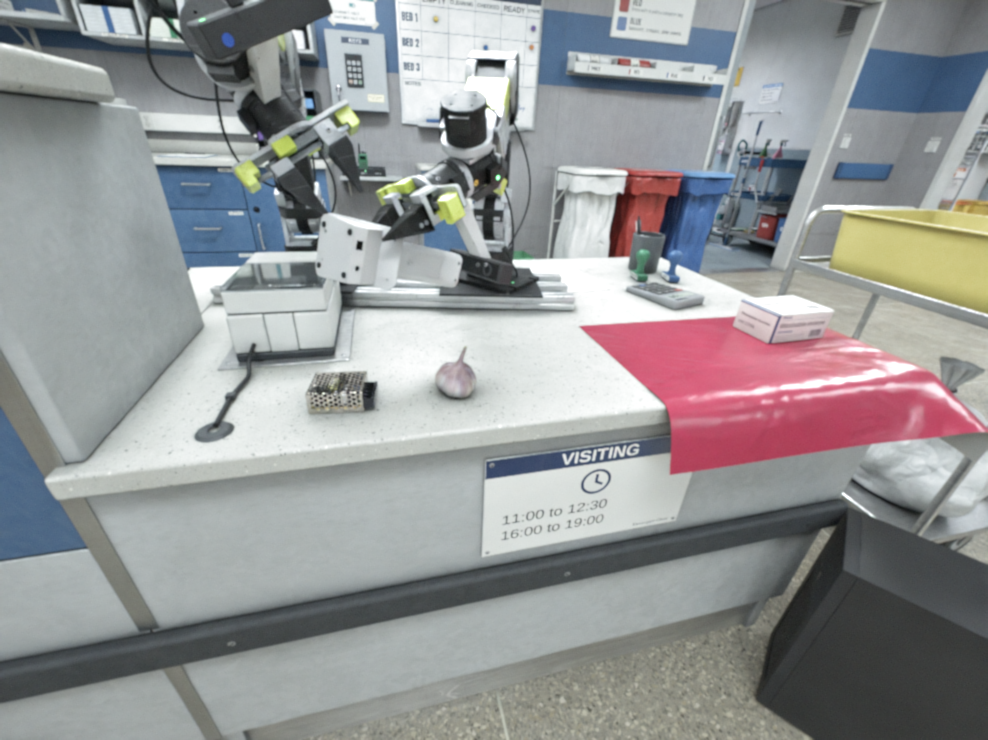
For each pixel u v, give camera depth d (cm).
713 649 100.0
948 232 96.1
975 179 528.4
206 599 55.2
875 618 69.3
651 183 296.3
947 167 361.2
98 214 47.8
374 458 48.6
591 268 117.4
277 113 48.4
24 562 46.3
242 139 268.5
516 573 65.2
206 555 51.8
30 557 46.4
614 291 99.7
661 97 317.3
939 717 68.4
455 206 49.7
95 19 208.0
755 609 101.4
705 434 56.5
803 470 74.6
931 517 101.6
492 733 84.2
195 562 51.9
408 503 55.8
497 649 78.2
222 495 48.4
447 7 260.8
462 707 87.9
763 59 516.7
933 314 322.5
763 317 75.6
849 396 62.4
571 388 59.4
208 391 55.1
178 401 52.9
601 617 81.8
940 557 72.8
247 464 45.0
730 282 379.3
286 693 69.0
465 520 59.9
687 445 56.2
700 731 85.8
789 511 78.0
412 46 265.7
